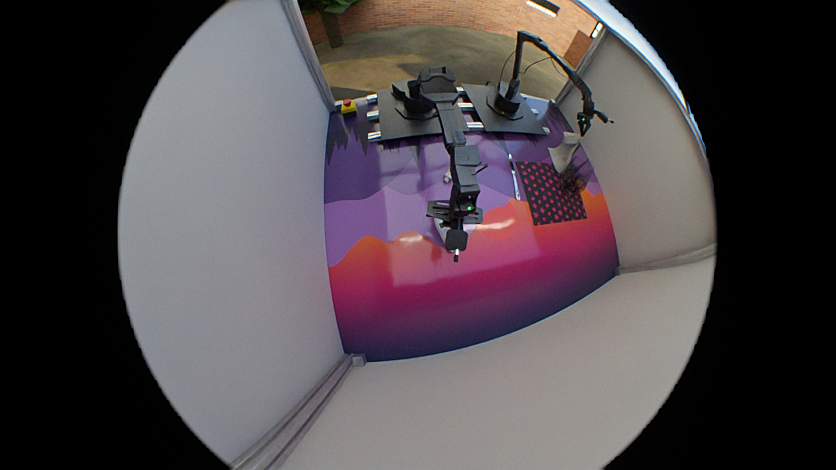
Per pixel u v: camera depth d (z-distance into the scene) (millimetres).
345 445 152
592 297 541
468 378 365
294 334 330
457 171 360
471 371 395
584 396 136
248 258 250
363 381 410
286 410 182
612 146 536
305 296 429
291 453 87
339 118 760
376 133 699
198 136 111
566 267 621
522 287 606
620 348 178
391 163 701
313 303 461
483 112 731
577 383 181
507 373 334
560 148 701
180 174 91
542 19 1716
